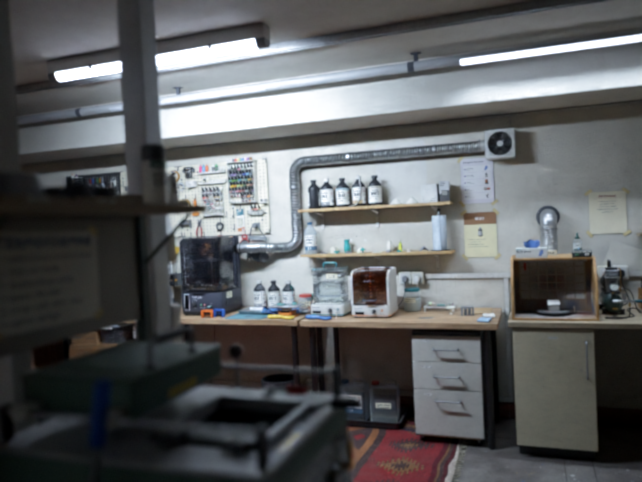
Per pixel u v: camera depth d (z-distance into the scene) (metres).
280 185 4.303
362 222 4.100
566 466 3.053
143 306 1.565
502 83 3.282
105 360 1.233
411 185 3.970
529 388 3.155
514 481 2.911
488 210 3.805
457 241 3.881
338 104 3.618
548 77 3.199
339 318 3.662
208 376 1.314
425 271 3.963
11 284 1.182
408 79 3.462
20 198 1.005
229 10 2.515
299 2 2.462
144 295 1.569
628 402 3.570
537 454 3.212
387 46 3.154
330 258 4.193
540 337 3.124
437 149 3.804
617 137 3.529
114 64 2.976
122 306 1.498
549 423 3.127
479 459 3.192
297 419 1.165
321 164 4.114
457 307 3.900
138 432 1.144
